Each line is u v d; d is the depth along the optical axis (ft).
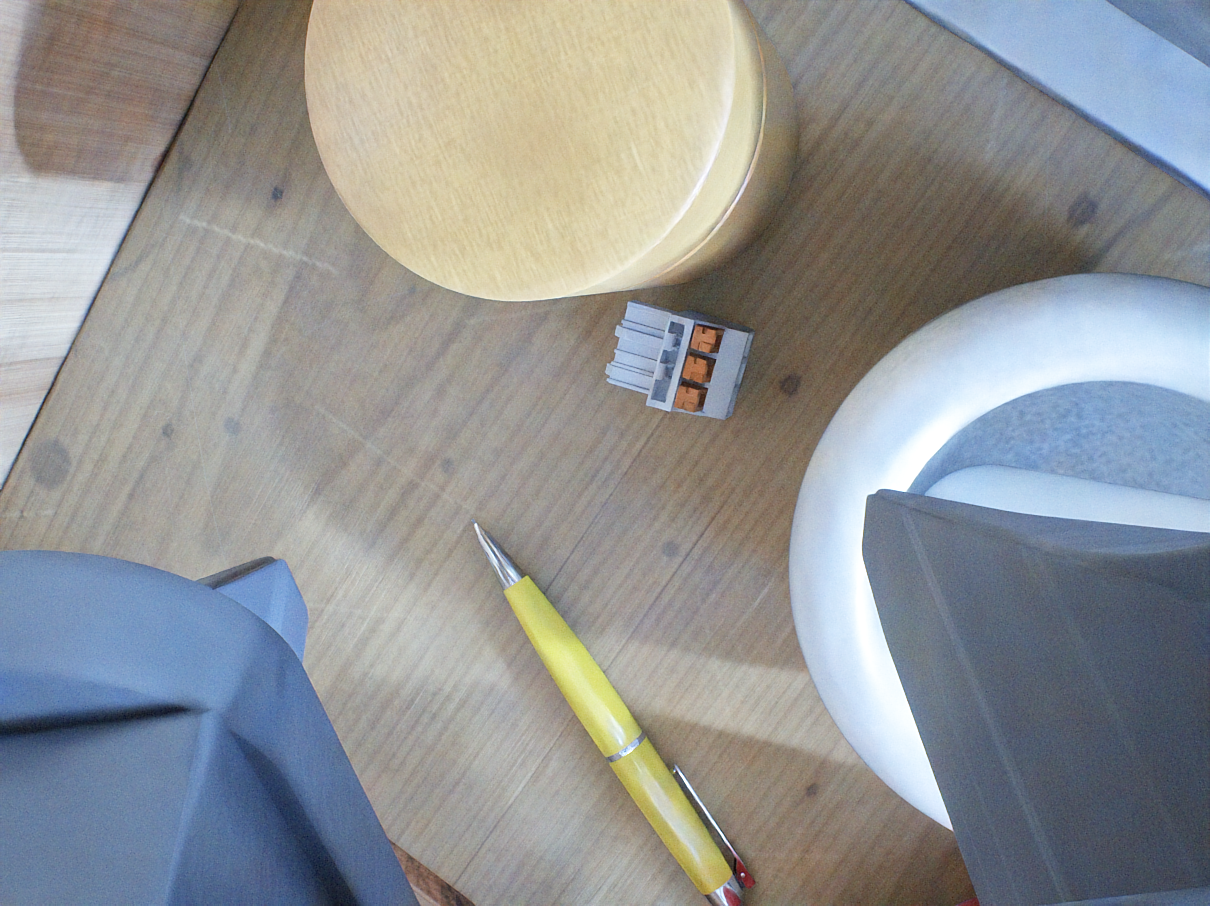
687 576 1.063
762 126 0.762
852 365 0.996
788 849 1.088
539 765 1.130
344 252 1.080
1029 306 0.704
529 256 0.660
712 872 1.069
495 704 1.129
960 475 0.829
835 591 0.747
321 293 1.093
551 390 1.060
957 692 0.377
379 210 0.676
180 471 1.161
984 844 0.374
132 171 1.086
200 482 1.158
